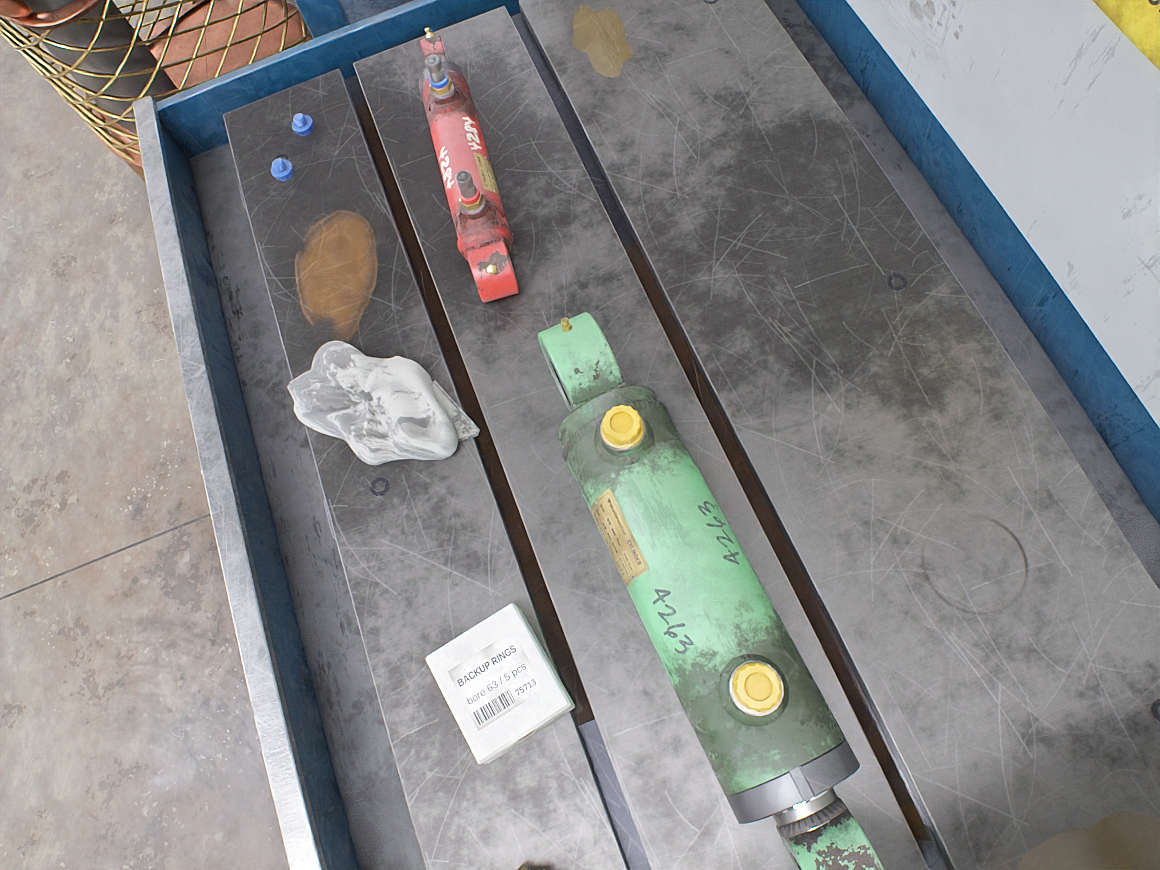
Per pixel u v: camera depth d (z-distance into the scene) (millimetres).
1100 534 625
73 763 1486
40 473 1720
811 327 717
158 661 1539
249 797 1430
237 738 1470
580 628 644
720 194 778
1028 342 765
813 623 639
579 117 832
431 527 689
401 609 667
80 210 1979
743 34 848
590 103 837
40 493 1702
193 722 1490
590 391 634
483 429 732
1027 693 591
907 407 680
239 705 1492
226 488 700
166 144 904
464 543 681
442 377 741
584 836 590
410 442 676
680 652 553
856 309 718
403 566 680
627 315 743
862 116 881
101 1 1372
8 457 1744
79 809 1454
